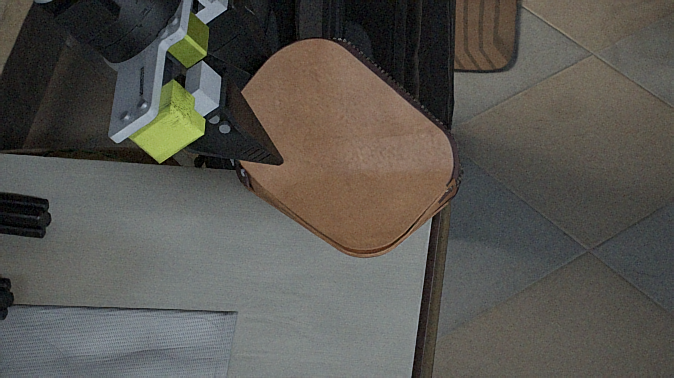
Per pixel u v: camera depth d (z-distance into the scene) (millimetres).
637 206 2341
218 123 841
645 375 2110
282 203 882
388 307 1090
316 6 2104
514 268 2255
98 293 1104
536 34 2639
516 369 2121
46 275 1117
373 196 875
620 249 2278
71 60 2611
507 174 2395
